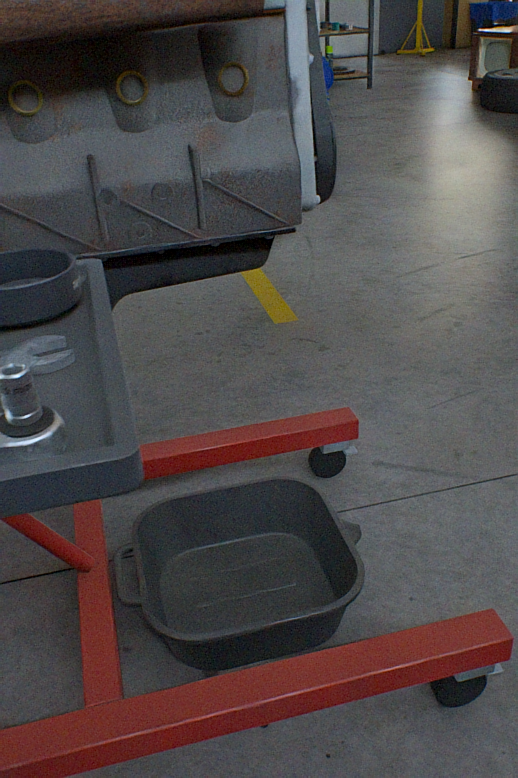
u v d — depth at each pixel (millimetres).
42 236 785
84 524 1284
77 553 1165
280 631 1145
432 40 8607
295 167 817
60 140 776
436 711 1096
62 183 769
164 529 1383
